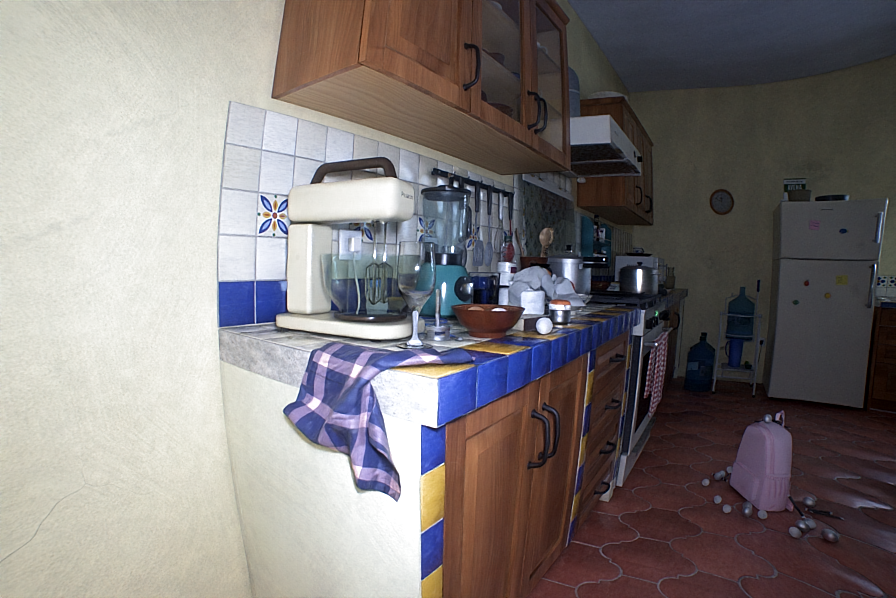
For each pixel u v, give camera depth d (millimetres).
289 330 969
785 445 1656
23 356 627
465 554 800
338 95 1035
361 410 664
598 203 2879
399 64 927
